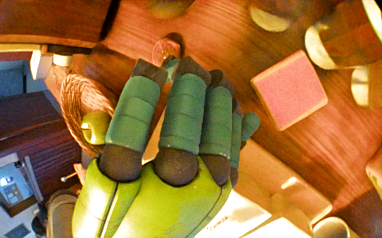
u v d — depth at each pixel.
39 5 0.103
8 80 2.421
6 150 0.921
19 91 2.903
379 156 0.103
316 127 0.152
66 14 0.144
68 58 0.211
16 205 1.362
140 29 0.213
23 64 2.957
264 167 0.179
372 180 0.108
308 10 0.116
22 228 1.405
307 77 0.101
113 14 0.225
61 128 1.592
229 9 0.156
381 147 0.106
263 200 0.156
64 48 0.183
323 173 0.158
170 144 0.051
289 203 0.168
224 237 0.176
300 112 0.111
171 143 0.050
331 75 0.128
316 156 0.159
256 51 0.160
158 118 0.244
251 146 0.179
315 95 0.102
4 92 2.446
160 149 0.054
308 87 0.103
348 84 0.120
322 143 0.152
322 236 0.165
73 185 2.396
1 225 0.964
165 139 0.052
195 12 0.174
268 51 0.154
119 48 0.239
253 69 0.168
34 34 0.121
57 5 0.124
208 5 0.164
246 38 0.160
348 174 0.140
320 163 0.158
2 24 0.074
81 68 0.299
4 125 1.028
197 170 0.056
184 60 0.069
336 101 0.132
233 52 0.172
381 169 0.092
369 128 0.115
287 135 0.171
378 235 0.107
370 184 0.122
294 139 0.168
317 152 0.158
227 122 0.069
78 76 0.226
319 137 0.153
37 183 1.511
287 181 0.169
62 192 0.278
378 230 0.108
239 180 0.172
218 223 0.172
